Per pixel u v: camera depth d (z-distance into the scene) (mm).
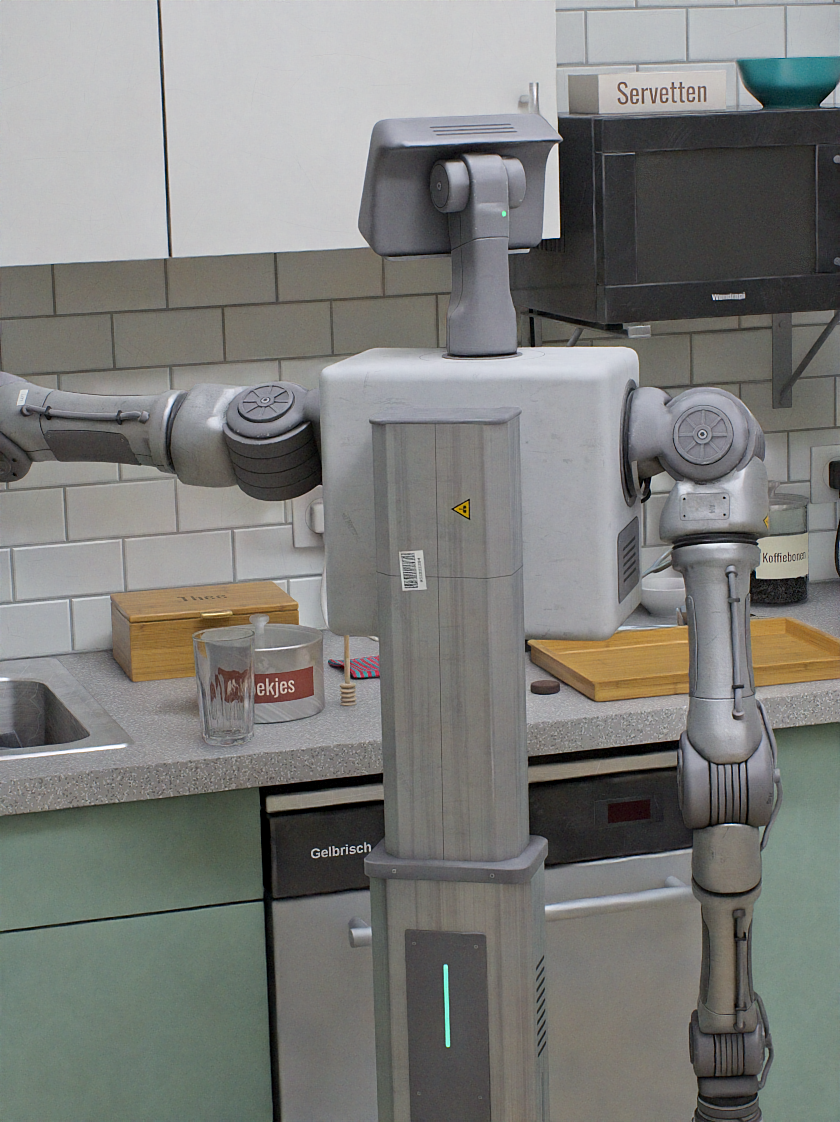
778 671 3340
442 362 2678
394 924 2625
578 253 3467
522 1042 2629
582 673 3312
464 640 2571
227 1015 3174
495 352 2694
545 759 3260
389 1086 2662
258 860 3155
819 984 3414
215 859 3138
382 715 2622
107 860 3098
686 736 2666
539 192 2769
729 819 2655
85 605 3639
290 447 2765
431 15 3314
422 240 2730
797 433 3926
